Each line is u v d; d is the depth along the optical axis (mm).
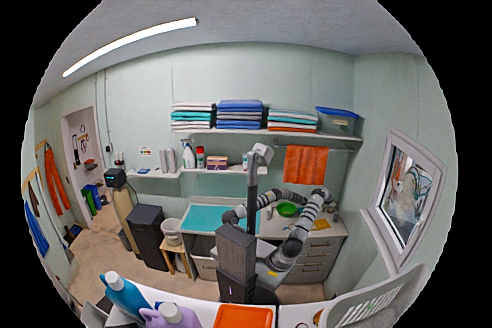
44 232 1253
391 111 969
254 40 1432
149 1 419
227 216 1351
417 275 394
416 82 589
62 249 1604
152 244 2037
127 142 1983
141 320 507
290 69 1547
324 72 1513
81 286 1587
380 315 454
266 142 1845
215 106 1703
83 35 419
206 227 1805
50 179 2068
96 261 2159
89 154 3368
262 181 2009
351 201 1671
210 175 2040
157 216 2080
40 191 1276
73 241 2373
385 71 926
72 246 2255
